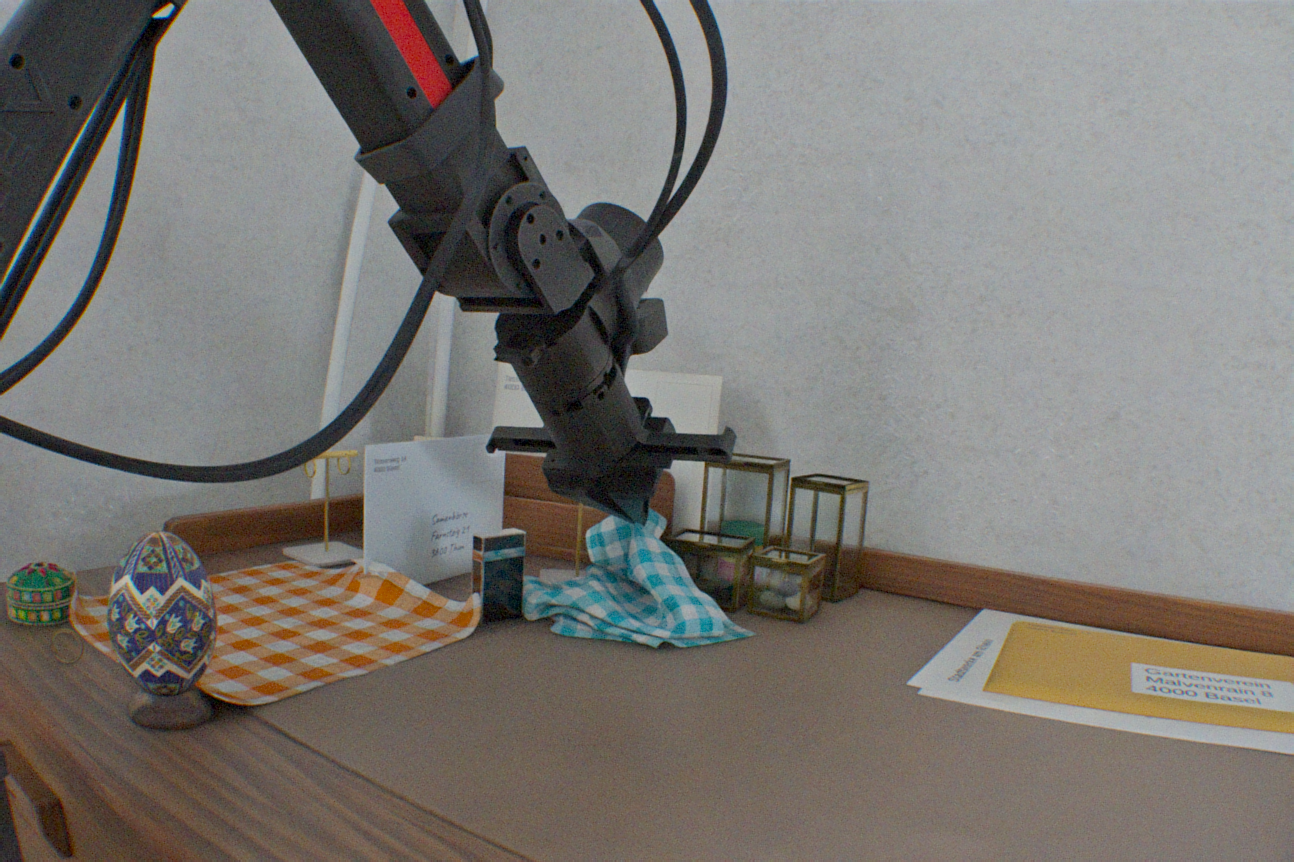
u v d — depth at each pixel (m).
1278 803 0.346
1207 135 0.659
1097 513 0.746
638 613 0.638
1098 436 0.742
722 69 0.375
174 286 0.861
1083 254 0.737
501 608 0.628
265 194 0.940
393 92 0.392
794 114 0.882
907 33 0.808
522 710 0.475
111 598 0.390
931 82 0.801
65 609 0.521
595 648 0.584
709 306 0.952
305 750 0.403
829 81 0.858
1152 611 0.637
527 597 0.633
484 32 0.412
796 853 0.341
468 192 0.422
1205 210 0.669
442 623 0.613
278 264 0.970
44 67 0.258
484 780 0.391
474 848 0.335
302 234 0.991
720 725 0.470
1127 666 0.541
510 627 0.621
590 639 0.601
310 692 0.469
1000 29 0.756
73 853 0.393
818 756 0.435
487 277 0.459
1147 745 0.432
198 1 0.815
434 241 0.470
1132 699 0.482
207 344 0.905
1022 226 0.767
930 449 0.832
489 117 0.420
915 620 0.678
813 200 0.879
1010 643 0.601
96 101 0.281
